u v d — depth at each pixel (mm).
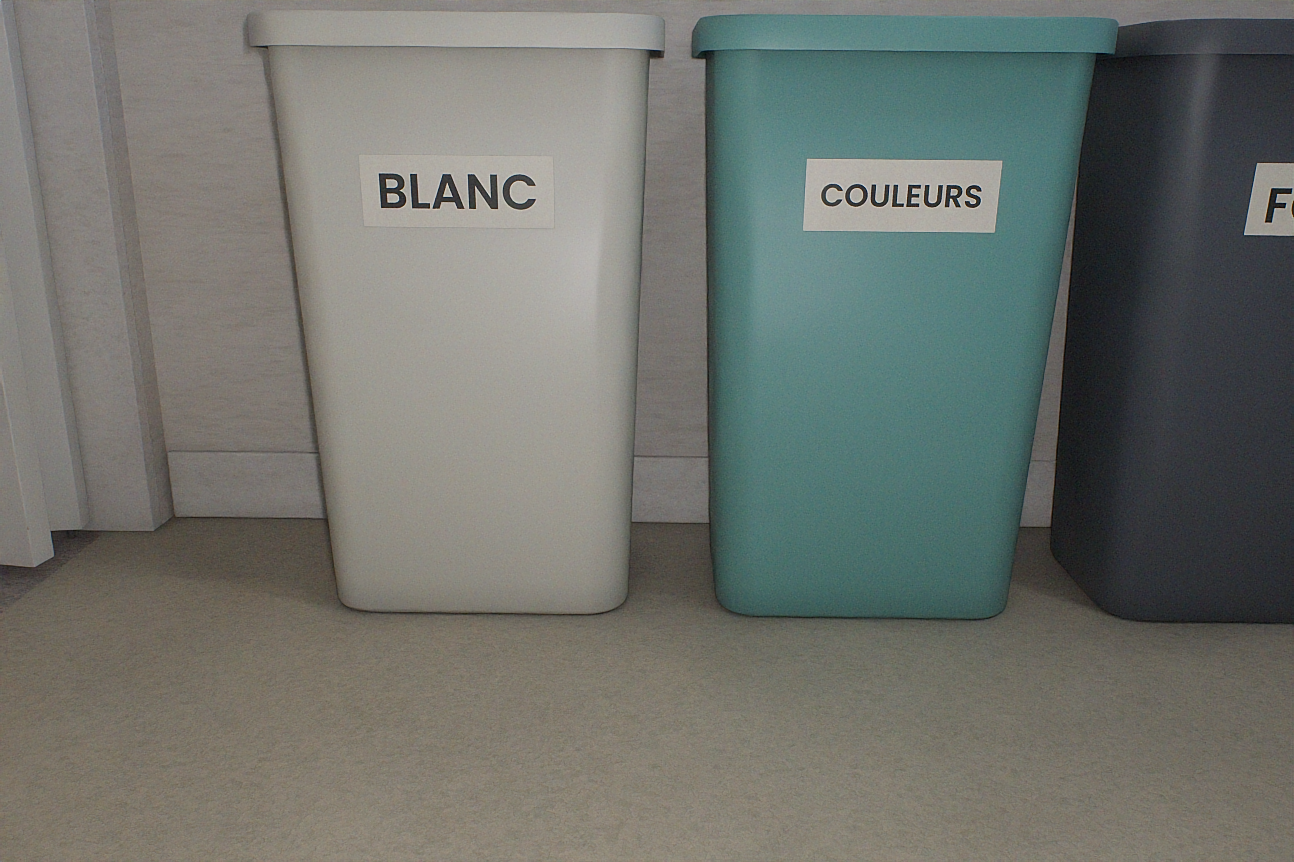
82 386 1103
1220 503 928
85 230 1057
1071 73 819
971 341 885
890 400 901
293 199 863
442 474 926
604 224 858
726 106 839
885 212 851
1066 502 1059
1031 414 913
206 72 1061
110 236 1058
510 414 908
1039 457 1167
